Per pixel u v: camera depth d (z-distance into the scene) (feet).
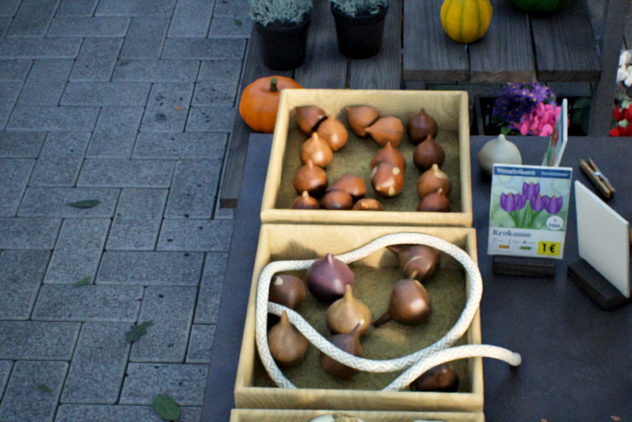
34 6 11.499
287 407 3.925
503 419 4.141
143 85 10.400
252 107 7.073
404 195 4.890
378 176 4.799
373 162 4.936
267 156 5.328
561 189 4.528
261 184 5.177
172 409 7.572
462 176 4.753
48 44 10.962
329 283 4.351
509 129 9.018
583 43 6.327
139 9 11.389
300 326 4.103
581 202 4.459
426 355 4.004
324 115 5.164
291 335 4.123
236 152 7.095
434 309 4.387
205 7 11.380
